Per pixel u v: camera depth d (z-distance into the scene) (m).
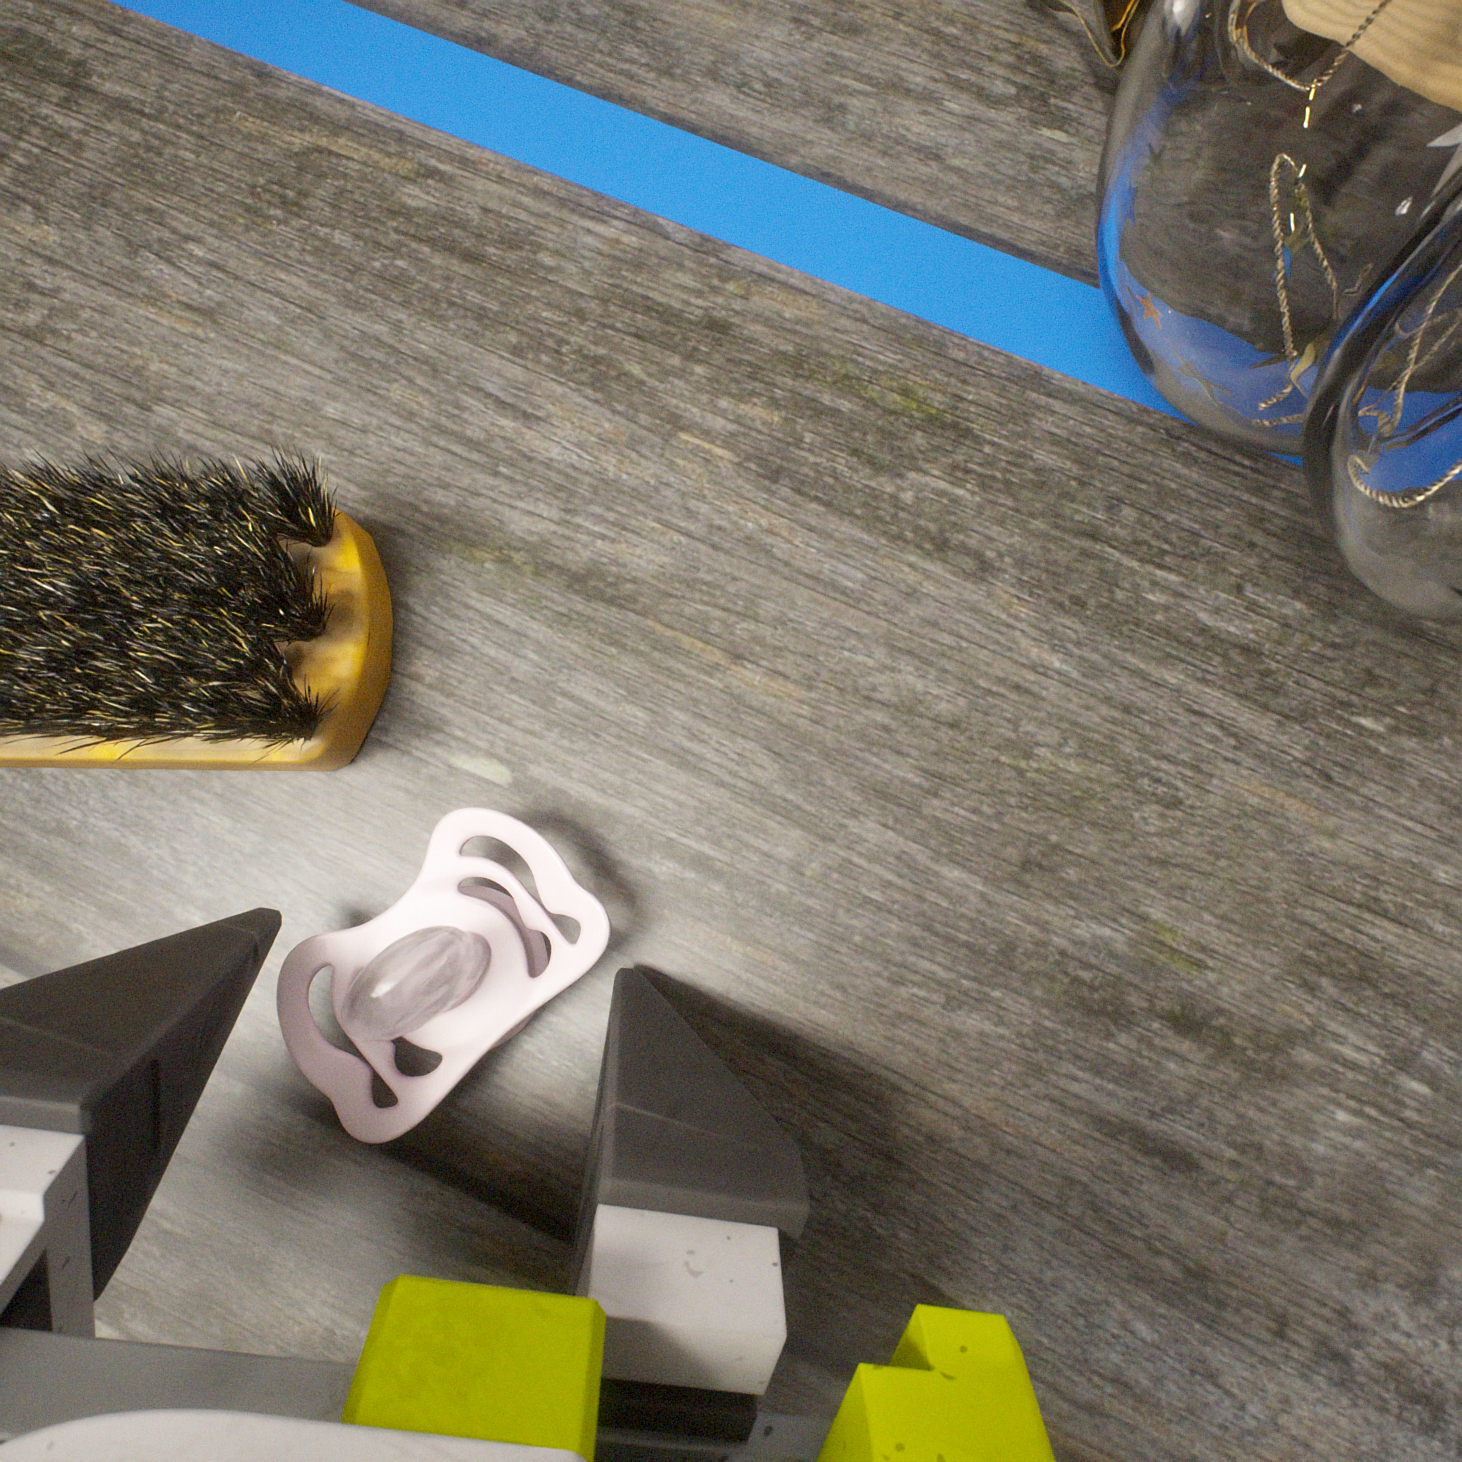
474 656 0.193
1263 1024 0.179
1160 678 0.189
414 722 0.191
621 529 0.196
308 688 0.163
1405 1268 0.172
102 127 0.212
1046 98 0.207
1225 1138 0.176
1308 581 0.191
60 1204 0.108
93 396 0.203
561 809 0.188
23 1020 0.121
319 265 0.206
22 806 0.191
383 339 0.203
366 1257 0.177
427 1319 0.096
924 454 0.197
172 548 0.166
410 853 0.188
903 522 0.195
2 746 0.178
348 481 0.199
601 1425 0.114
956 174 0.205
